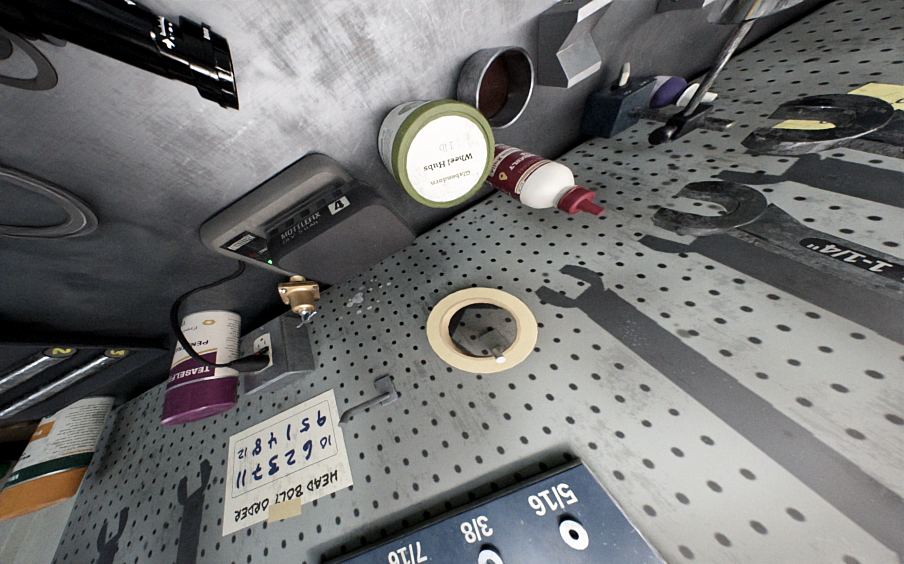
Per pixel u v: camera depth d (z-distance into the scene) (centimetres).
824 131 17.8
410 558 17.4
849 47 26.0
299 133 20.1
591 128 31.8
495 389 22.0
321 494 22.9
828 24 28.5
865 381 14.5
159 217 21.2
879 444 13.3
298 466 25.2
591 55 21.4
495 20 19.0
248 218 20.9
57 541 39.9
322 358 31.7
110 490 34.0
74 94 13.9
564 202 23.3
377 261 23.3
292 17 14.8
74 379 31.6
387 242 21.4
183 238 23.7
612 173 29.3
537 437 19.0
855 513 12.5
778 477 13.9
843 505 12.7
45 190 16.5
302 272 20.2
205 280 29.1
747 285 18.9
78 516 33.8
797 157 22.3
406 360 26.9
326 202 19.1
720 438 15.5
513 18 19.3
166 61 12.4
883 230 17.6
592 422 18.3
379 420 24.6
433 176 22.1
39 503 30.4
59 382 31.2
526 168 24.6
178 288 28.5
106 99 14.5
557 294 24.3
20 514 30.6
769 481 14.0
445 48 19.2
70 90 13.7
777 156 23.0
